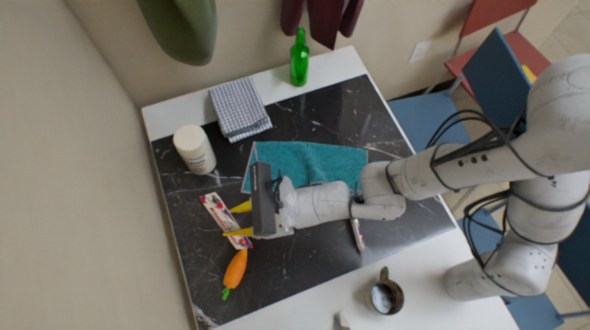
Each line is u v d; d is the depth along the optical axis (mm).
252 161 1097
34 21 647
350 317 927
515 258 680
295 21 1063
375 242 1006
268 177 629
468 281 835
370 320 925
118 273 630
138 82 1190
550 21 1889
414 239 1011
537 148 386
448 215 1042
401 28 1467
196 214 1029
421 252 1000
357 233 973
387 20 1391
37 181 476
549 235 536
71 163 596
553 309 1197
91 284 523
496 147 416
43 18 695
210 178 1076
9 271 367
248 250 990
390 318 928
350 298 946
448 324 925
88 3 904
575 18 2389
